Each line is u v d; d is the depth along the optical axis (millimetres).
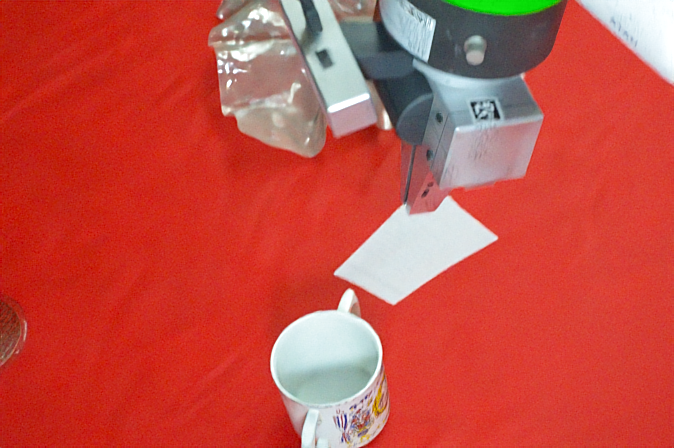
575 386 1215
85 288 1333
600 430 1190
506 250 1294
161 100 1439
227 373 1267
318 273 1308
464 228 1075
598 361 1224
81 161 1412
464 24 862
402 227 1056
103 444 1246
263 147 1391
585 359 1227
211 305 1305
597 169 1326
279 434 1229
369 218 1332
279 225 1341
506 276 1280
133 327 1304
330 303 1290
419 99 916
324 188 1356
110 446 1244
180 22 1490
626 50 1394
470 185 940
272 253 1326
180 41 1477
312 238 1329
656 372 1211
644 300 1248
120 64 1471
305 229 1335
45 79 1475
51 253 1359
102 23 1505
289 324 1284
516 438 1197
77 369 1289
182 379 1269
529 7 853
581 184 1320
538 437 1195
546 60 1400
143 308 1314
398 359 1251
